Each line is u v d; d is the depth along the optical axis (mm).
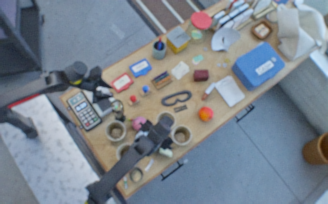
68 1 2596
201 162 2207
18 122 1065
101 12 2589
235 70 1458
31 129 1190
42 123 1331
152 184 2108
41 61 2354
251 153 2275
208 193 2128
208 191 2133
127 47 2488
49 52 2391
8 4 1758
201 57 1503
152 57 1474
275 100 2467
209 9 1626
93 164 2110
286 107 2455
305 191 2208
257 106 2427
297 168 2270
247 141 2307
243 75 1414
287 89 2450
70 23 2513
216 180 2169
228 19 1493
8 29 1574
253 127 2355
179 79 1447
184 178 2149
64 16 2533
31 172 1246
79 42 2455
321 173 2276
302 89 2276
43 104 1364
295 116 2435
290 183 2220
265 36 1562
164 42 1404
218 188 2149
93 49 2446
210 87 1331
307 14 1532
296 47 1492
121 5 2639
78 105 1313
